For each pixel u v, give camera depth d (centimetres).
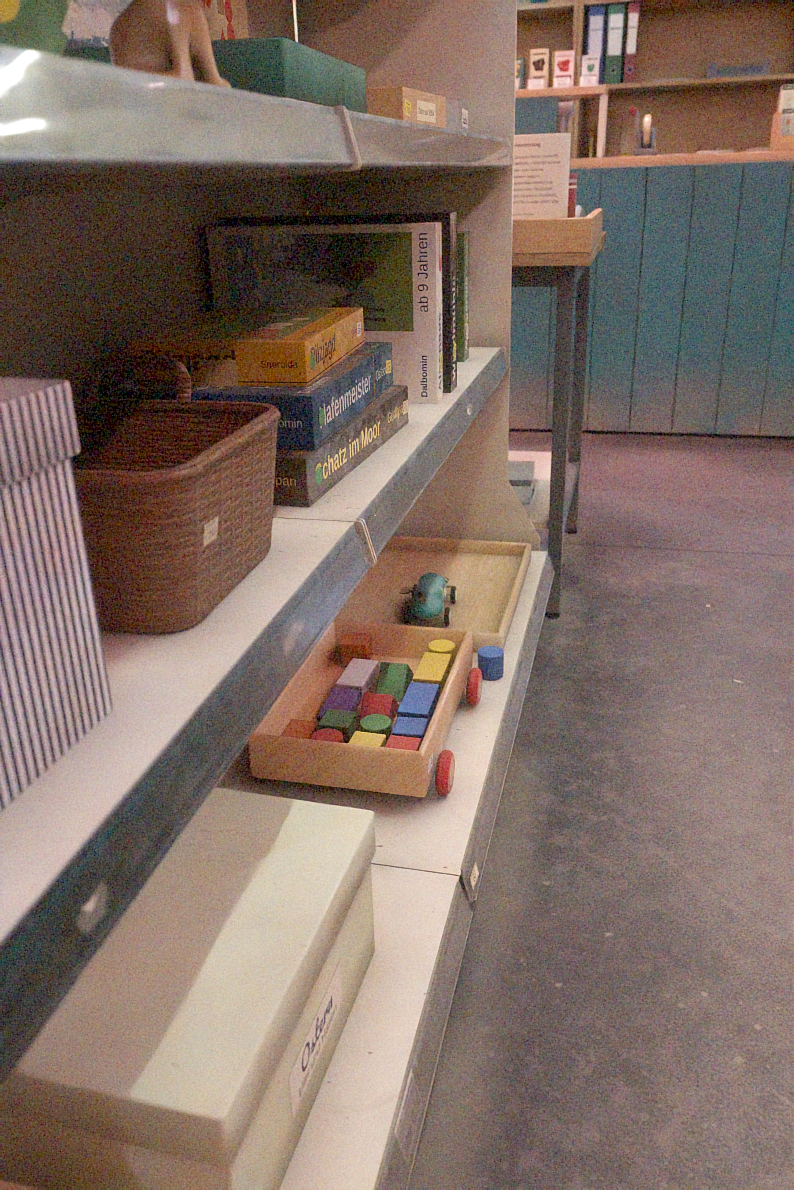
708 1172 93.4
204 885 80.6
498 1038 108.3
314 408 95.5
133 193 119.0
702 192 313.9
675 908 126.4
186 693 61.8
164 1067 64.3
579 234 174.7
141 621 69.1
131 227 119.1
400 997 90.1
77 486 64.5
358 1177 74.2
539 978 116.1
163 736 57.1
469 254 176.2
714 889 129.5
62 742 55.2
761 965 117.1
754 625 203.0
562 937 122.1
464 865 107.1
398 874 105.8
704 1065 104.4
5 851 47.7
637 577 228.6
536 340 344.2
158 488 63.8
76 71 42.6
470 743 129.7
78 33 97.6
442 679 130.7
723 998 112.6
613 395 345.4
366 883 90.2
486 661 144.3
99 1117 63.9
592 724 168.6
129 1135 63.8
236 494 73.9
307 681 134.7
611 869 133.7
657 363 337.6
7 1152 69.2
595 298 334.0
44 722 53.4
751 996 112.8
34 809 50.8
